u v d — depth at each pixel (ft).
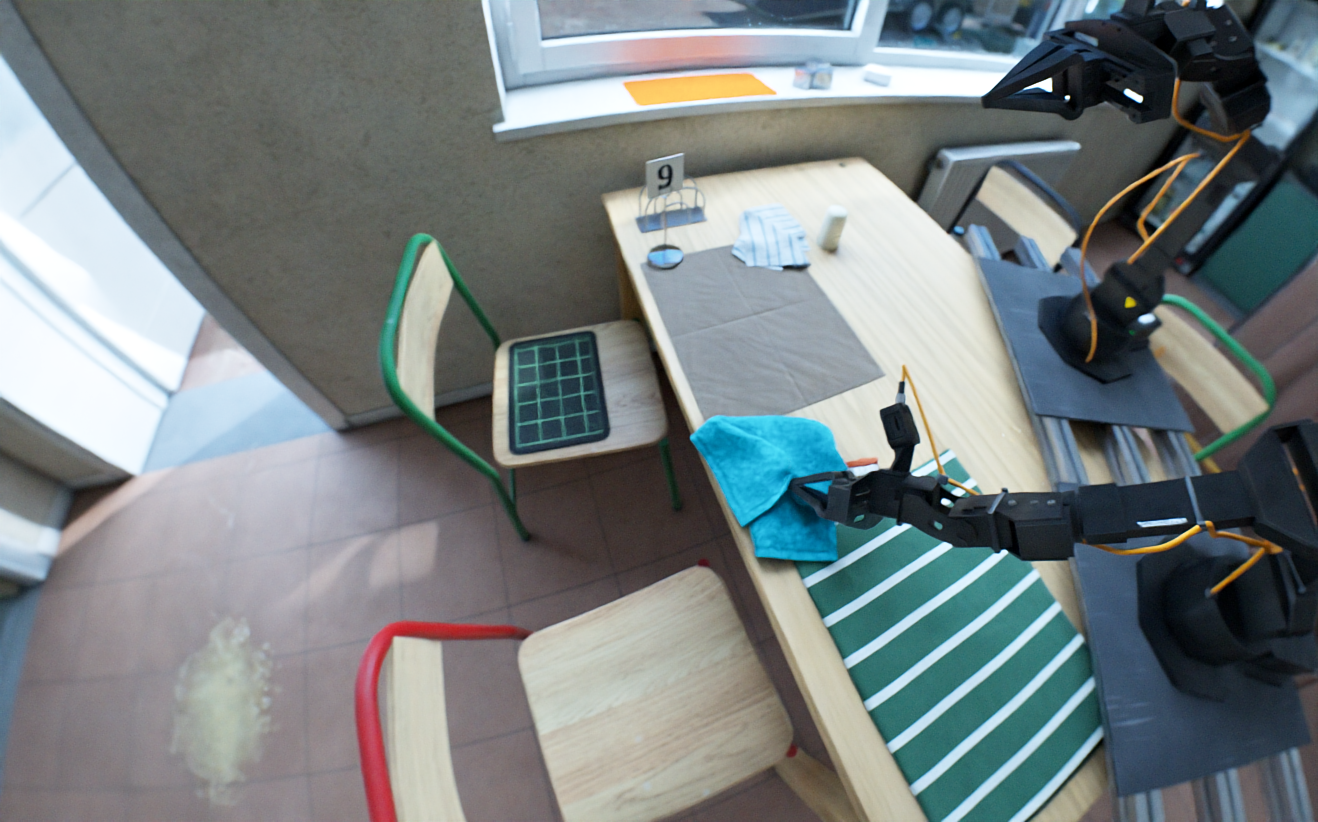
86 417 2.809
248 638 2.606
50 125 1.351
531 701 1.796
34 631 1.916
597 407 3.038
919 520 1.256
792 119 3.551
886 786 1.032
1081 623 1.354
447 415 4.418
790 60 3.811
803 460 1.845
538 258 3.626
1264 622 0.876
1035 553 0.965
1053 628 1.346
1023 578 1.496
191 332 4.615
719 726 1.787
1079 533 0.941
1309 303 2.795
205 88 1.740
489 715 2.630
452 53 2.267
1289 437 0.697
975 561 1.561
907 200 3.435
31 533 2.286
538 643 1.999
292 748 2.145
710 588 2.279
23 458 2.396
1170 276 7.191
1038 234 3.504
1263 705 0.891
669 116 3.036
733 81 3.389
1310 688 2.213
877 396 2.131
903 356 2.316
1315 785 1.574
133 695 1.974
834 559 1.566
